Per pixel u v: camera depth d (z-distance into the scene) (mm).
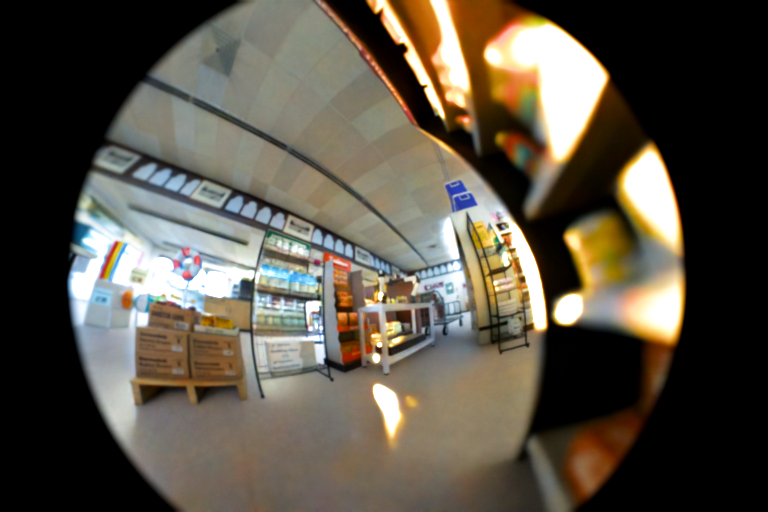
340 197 3156
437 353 1333
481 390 398
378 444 222
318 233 4144
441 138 356
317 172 2210
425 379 773
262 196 2259
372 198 3336
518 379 295
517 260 1183
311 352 838
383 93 662
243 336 1644
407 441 223
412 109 381
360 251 5860
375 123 1255
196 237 1393
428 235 5346
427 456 132
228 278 3410
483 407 268
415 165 2245
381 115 1088
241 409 187
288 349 685
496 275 1144
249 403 257
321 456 133
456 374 705
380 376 952
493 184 226
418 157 2013
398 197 3324
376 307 1195
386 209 3820
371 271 6814
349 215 3949
